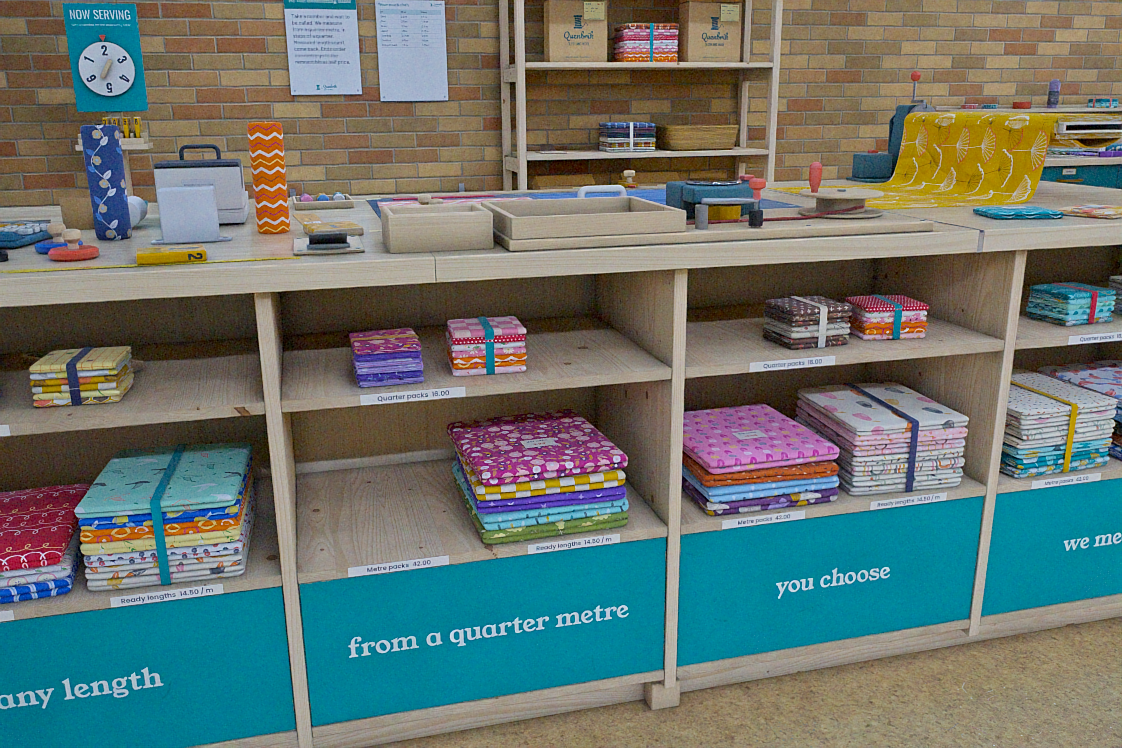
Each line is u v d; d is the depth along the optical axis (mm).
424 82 4256
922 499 1880
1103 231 1779
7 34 3808
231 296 1883
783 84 4701
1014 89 5038
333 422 2003
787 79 4700
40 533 1556
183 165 1824
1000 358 1847
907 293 2119
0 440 1843
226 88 4065
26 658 1511
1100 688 1928
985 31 4906
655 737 1794
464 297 2004
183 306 1865
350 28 4118
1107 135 2120
